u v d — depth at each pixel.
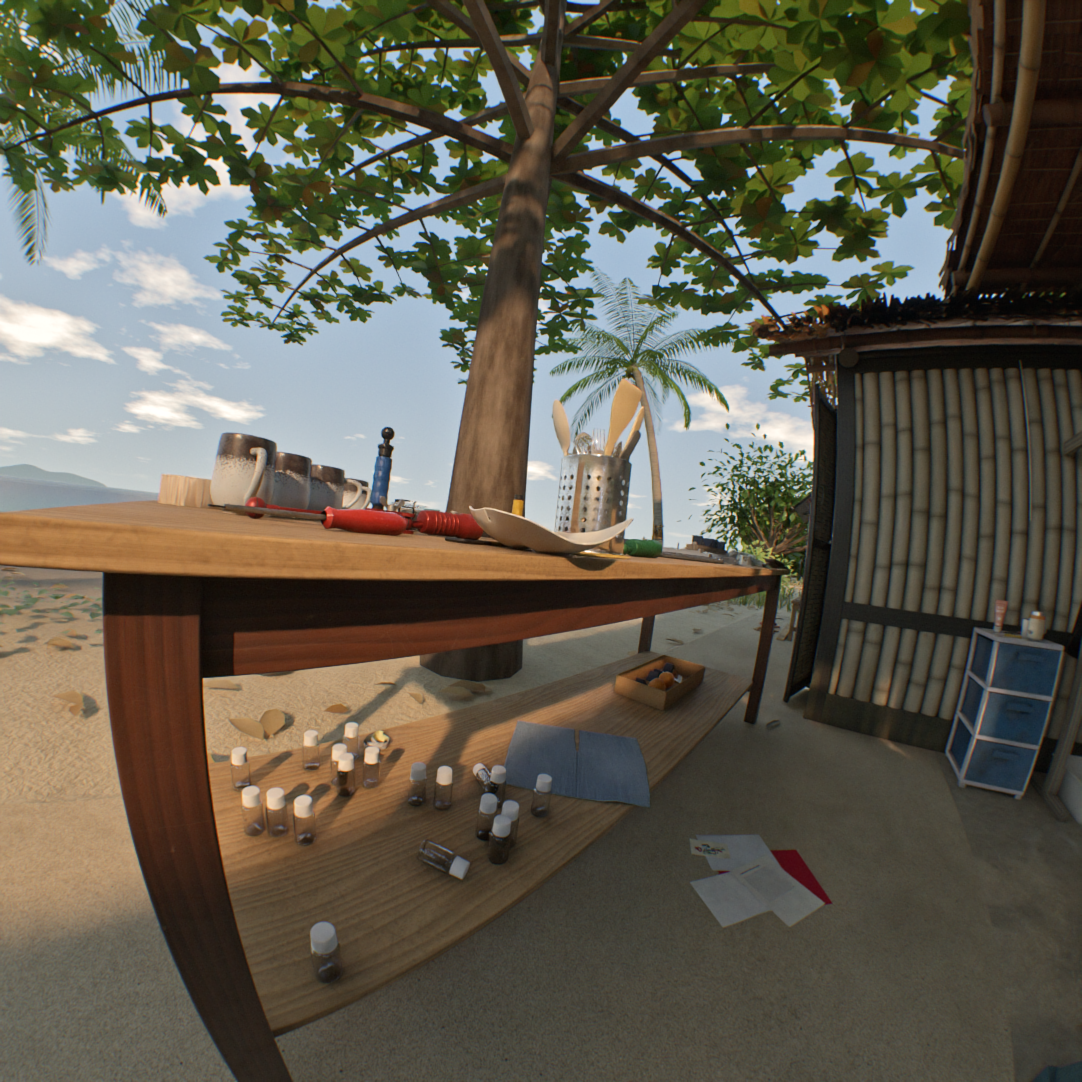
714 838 0.905
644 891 0.726
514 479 2.138
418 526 0.540
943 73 1.201
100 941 0.317
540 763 0.926
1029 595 1.042
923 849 0.701
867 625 1.598
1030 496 1.051
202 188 2.576
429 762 0.874
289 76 2.952
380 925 0.421
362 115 2.900
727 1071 0.293
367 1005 0.404
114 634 0.156
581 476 0.583
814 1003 0.377
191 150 2.179
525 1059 0.346
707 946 0.559
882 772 1.158
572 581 0.470
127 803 0.153
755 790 1.133
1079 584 0.863
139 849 0.154
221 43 1.305
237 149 2.265
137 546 0.144
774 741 1.497
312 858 0.516
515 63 2.191
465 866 0.538
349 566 0.224
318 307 5.396
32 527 0.109
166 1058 0.197
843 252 2.747
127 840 0.557
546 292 4.665
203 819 0.185
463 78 3.114
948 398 1.341
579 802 0.781
